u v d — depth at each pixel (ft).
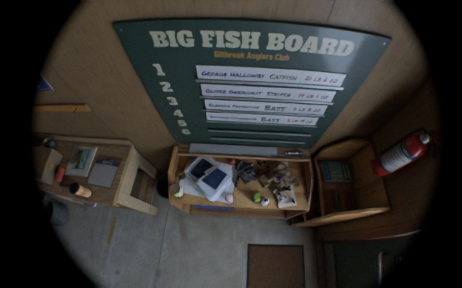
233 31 1.935
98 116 3.621
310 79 2.420
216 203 4.254
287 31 1.895
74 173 4.176
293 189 4.299
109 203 3.866
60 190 3.939
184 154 4.097
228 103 2.963
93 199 3.890
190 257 5.735
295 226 6.168
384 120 3.232
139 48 2.145
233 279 5.424
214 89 2.696
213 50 2.157
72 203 6.436
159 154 5.211
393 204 2.910
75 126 4.044
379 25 1.743
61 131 4.320
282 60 2.229
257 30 1.910
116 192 4.006
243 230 6.213
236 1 1.705
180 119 3.484
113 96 3.047
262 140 3.922
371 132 3.623
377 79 2.412
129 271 5.394
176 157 4.606
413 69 2.156
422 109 2.411
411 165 2.603
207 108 3.075
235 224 6.312
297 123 3.328
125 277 5.279
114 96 3.047
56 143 4.622
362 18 1.715
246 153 4.132
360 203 3.826
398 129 2.945
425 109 2.346
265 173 4.647
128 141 4.462
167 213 6.468
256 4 1.720
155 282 5.282
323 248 5.836
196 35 1.991
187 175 4.351
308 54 2.124
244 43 2.057
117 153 4.515
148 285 5.216
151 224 6.233
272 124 3.357
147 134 4.198
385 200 3.079
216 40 2.039
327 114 3.111
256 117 3.256
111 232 6.007
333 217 3.634
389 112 3.017
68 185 3.998
